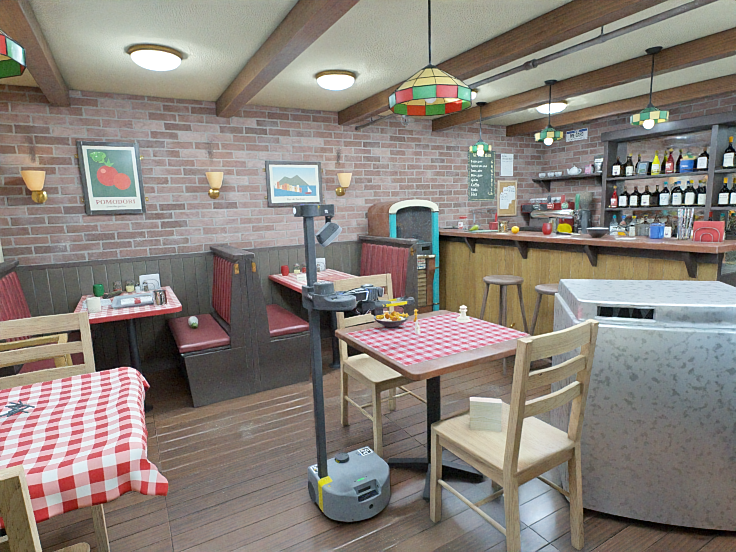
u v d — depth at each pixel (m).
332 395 3.237
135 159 3.568
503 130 5.552
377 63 2.942
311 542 1.823
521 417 1.459
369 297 1.943
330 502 1.908
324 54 2.734
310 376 3.615
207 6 2.040
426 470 2.263
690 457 1.736
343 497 1.882
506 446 1.502
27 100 3.198
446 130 5.109
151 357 3.832
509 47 2.458
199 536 1.878
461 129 5.216
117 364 3.708
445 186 5.208
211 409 3.075
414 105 2.142
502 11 2.202
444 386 3.328
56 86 2.778
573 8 2.102
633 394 1.760
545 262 3.672
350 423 2.810
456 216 5.348
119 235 3.594
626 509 1.844
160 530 1.921
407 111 2.136
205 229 3.922
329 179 4.455
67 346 1.992
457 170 5.267
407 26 2.347
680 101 3.854
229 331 3.343
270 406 3.091
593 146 5.358
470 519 1.924
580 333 1.536
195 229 3.881
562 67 3.172
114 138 3.495
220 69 2.956
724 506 1.743
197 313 3.978
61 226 3.393
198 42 2.470
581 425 1.690
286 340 3.393
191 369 3.065
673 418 1.728
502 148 5.583
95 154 3.429
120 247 3.609
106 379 1.708
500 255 4.108
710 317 1.663
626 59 3.038
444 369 1.722
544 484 2.143
